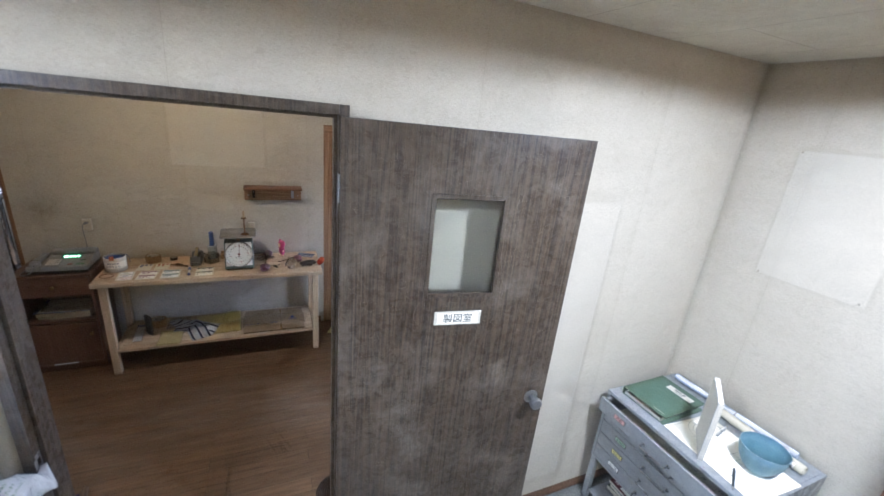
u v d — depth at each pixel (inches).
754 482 65.19
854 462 65.34
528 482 89.00
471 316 59.65
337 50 45.49
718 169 78.40
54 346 113.37
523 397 68.26
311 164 136.84
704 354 87.51
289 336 145.27
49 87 36.88
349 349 56.34
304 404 113.40
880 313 61.81
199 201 127.39
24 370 45.29
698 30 56.47
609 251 74.14
